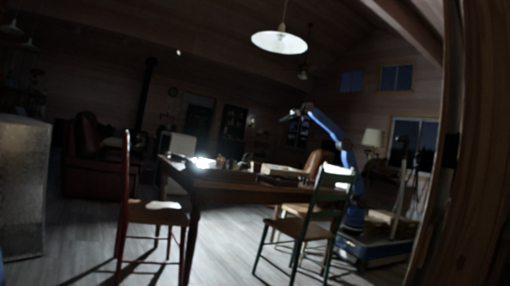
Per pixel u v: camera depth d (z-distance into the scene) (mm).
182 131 10436
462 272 491
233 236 2601
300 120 8008
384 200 5167
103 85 6140
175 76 7005
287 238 2802
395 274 2089
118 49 5815
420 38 3057
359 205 2362
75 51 5592
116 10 4833
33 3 3934
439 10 2272
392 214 2633
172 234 1731
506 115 465
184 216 1601
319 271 2063
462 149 565
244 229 2876
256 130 8564
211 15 5342
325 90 7173
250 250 2320
